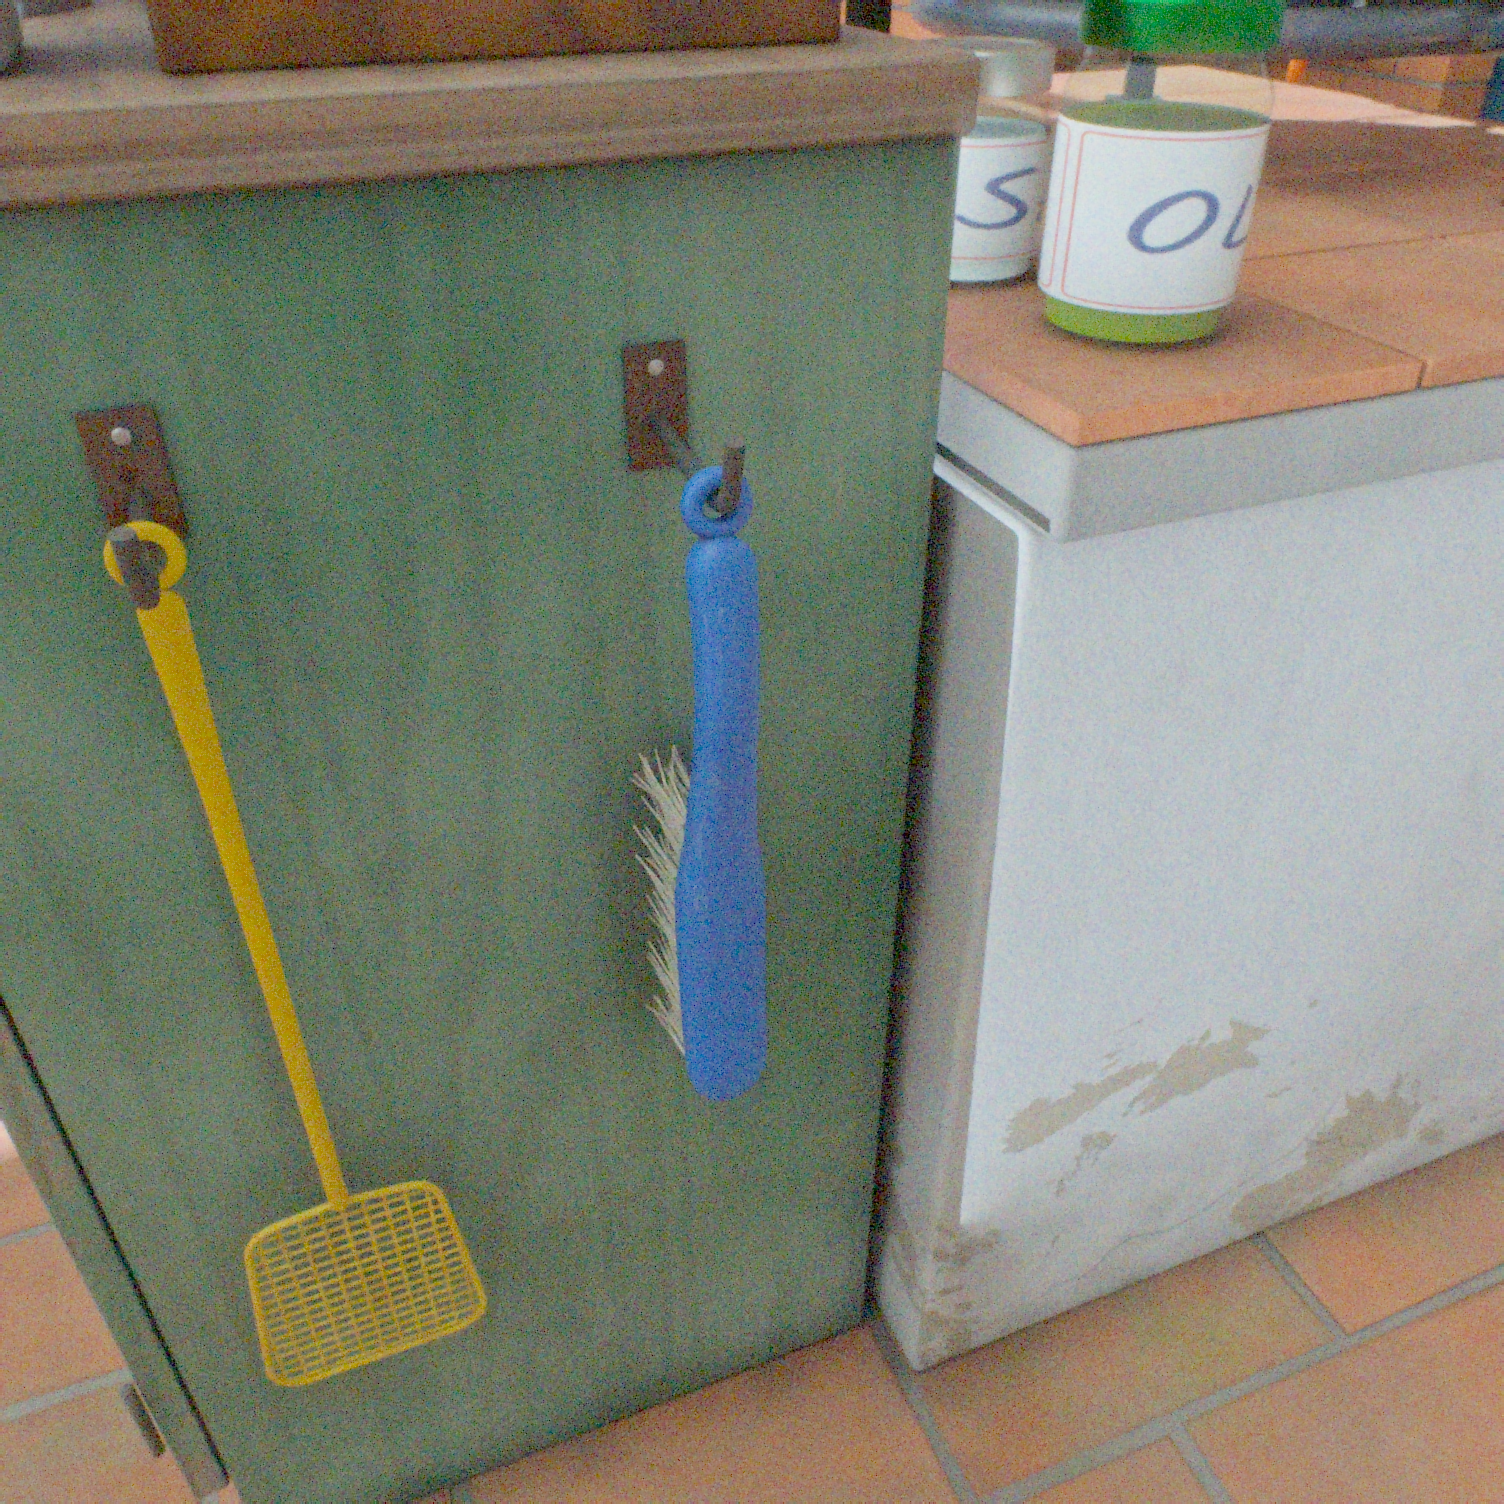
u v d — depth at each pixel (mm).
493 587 461
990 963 617
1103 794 581
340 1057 552
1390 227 666
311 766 472
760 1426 795
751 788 464
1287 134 897
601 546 468
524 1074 601
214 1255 587
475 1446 752
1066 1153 741
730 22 423
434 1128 597
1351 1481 767
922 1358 811
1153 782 590
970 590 530
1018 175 541
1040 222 566
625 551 473
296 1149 571
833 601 522
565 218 402
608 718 510
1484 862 744
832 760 568
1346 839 677
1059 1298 838
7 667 411
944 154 438
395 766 485
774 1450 783
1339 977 752
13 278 355
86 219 354
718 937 506
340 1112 569
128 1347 600
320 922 510
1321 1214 918
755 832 484
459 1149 611
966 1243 753
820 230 436
